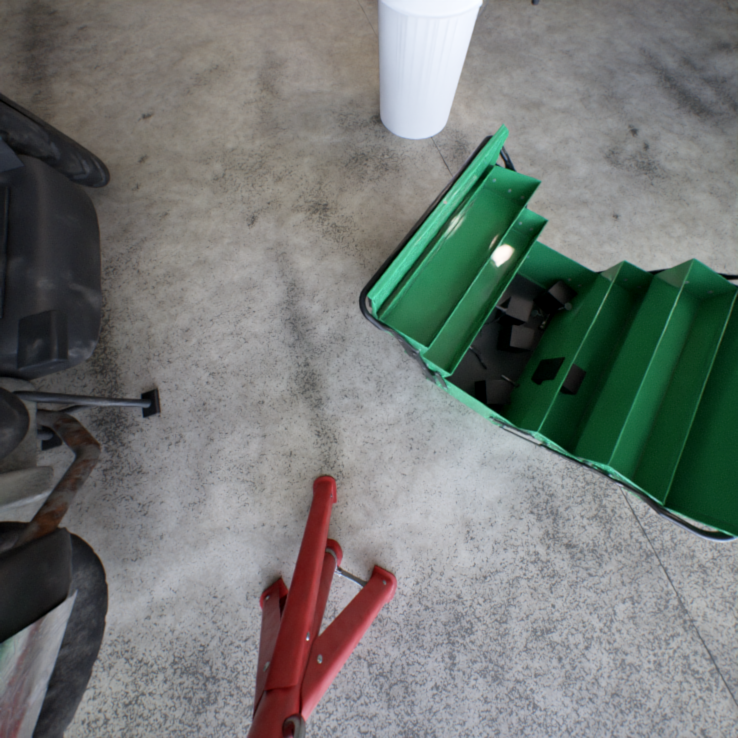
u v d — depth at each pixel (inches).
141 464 21.24
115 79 33.77
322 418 22.41
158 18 37.38
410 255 14.48
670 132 32.37
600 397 16.18
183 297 25.38
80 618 15.39
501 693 17.61
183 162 30.07
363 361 23.84
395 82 26.50
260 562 19.49
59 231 16.86
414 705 17.39
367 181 29.64
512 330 22.06
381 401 22.86
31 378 17.03
